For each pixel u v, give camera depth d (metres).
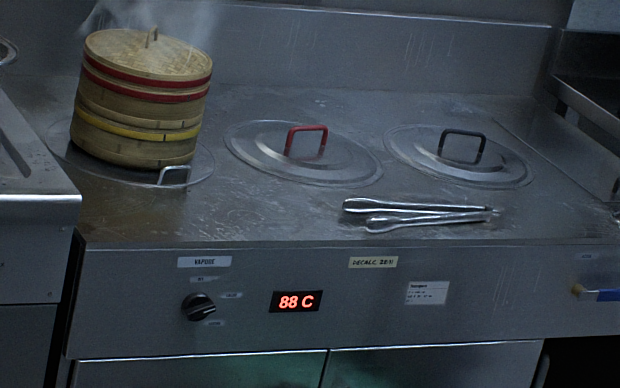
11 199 2.271
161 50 2.641
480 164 2.988
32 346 2.410
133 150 2.620
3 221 2.279
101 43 2.634
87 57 2.616
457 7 3.354
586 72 3.543
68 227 2.344
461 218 2.724
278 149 2.838
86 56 2.619
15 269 2.336
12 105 2.580
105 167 2.632
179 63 2.618
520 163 3.065
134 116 2.597
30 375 2.432
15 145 2.434
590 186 3.037
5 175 2.334
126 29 2.743
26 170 2.371
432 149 3.007
